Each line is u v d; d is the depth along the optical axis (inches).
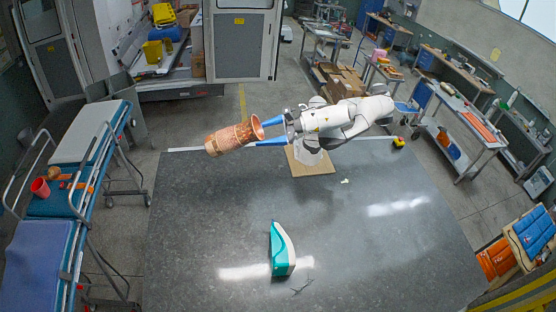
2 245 48.46
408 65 234.35
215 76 103.04
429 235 44.85
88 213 37.75
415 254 41.46
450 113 167.48
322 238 42.85
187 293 32.41
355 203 49.44
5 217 57.00
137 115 86.23
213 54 94.98
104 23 79.11
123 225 72.58
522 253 48.62
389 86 180.12
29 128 86.03
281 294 34.64
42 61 67.69
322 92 147.11
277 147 58.90
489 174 118.53
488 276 61.72
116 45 87.65
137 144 94.70
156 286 32.06
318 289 35.78
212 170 51.28
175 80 105.68
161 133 108.99
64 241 30.09
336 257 40.30
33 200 33.46
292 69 175.07
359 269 38.85
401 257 40.91
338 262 39.62
